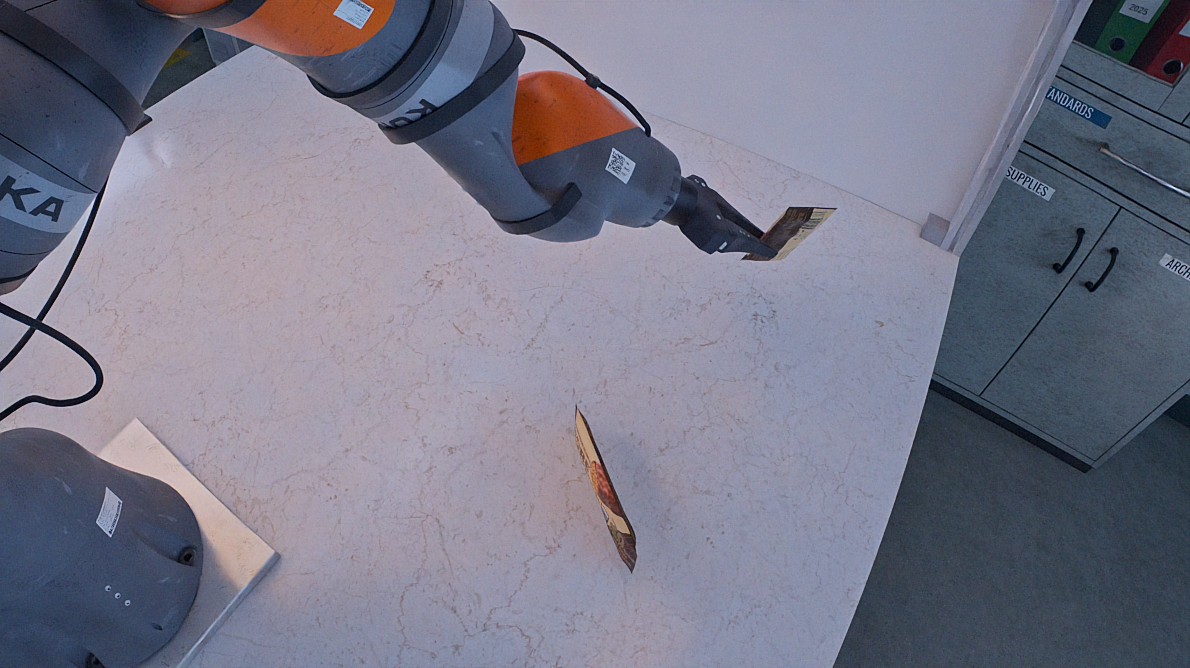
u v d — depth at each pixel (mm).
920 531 1417
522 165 585
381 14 368
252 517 659
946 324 1505
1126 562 1343
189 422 728
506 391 788
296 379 780
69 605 450
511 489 706
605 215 630
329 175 1043
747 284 925
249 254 917
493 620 613
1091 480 1505
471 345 830
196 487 658
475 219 983
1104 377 1296
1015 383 1483
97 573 467
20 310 823
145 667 523
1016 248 1255
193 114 1175
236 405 749
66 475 439
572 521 686
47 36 277
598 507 698
